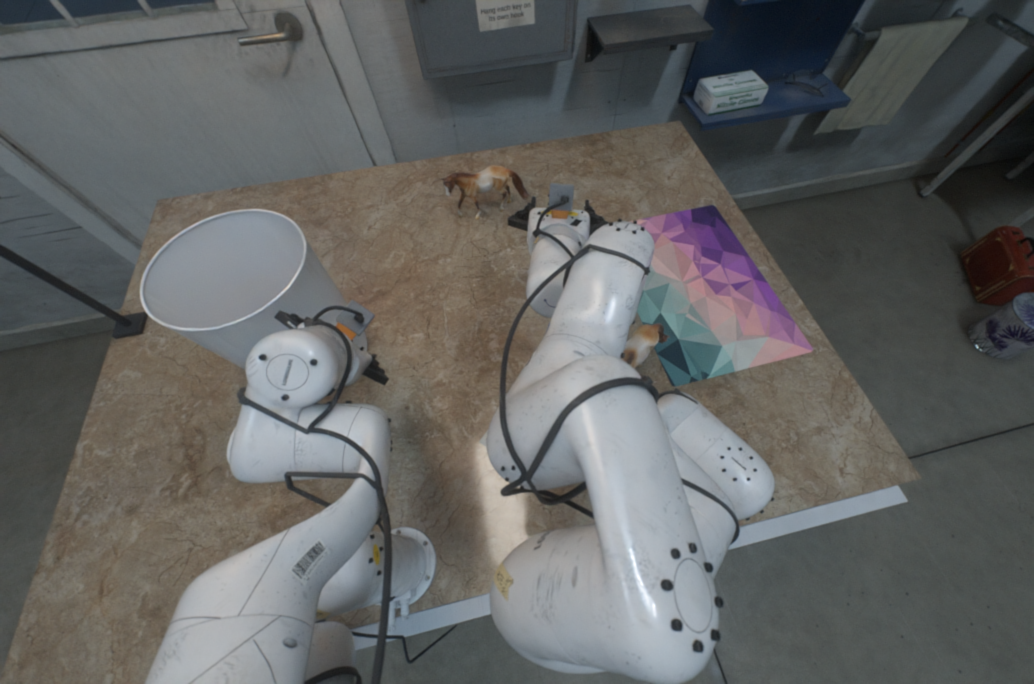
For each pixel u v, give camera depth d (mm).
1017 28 1421
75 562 687
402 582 565
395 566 525
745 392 827
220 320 741
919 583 1271
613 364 264
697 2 1210
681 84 1426
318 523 291
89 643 632
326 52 1105
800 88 1460
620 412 241
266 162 1321
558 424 243
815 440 777
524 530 705
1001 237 1737
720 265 987
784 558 1308
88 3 3313
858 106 1594
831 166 1990
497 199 1111
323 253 1021
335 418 372
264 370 340
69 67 1003
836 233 1997
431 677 1168
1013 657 1179
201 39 1017
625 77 1356
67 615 650
